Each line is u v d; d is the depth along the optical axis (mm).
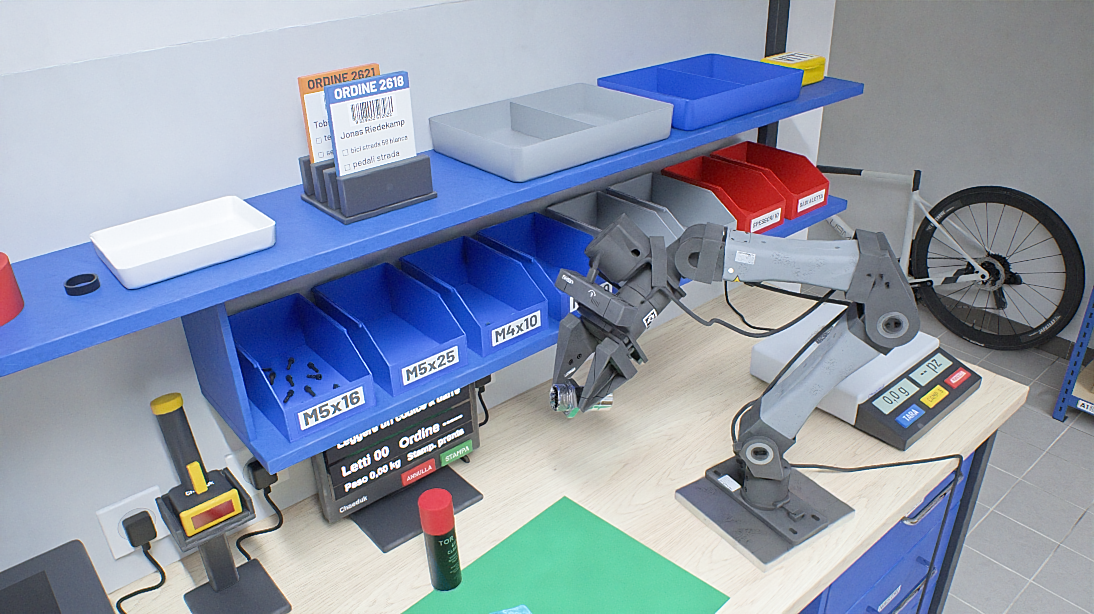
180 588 1123
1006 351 3276
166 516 985
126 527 1064
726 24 1537
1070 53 2849
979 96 3150
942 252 3486
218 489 1004
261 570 1132
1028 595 2178
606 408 1108
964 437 1369
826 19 1805
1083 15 2775
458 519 1235
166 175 973
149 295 811
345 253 910
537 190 1064
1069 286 2954
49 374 962
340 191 946
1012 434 2801
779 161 1639
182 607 1093
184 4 951
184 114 962
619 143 1150
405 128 985
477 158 1107
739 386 1526
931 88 3287
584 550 1168
